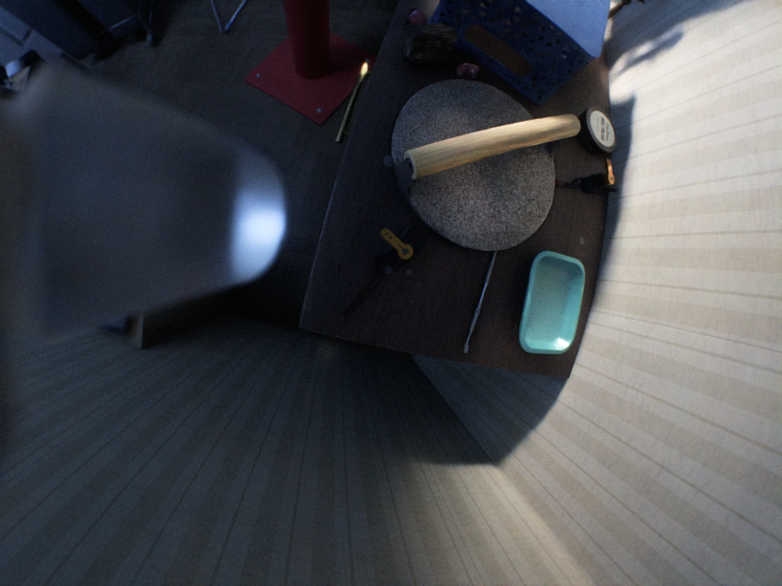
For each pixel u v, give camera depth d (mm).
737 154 130
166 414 333
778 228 93
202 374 494
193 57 889
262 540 201
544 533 259
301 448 381
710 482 109
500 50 288
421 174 224
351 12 970
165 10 813
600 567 166
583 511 232
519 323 321
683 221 207
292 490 288
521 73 295
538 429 372
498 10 200
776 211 94
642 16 216
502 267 311
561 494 277
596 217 328
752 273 121
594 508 220
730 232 147
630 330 265
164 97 892
